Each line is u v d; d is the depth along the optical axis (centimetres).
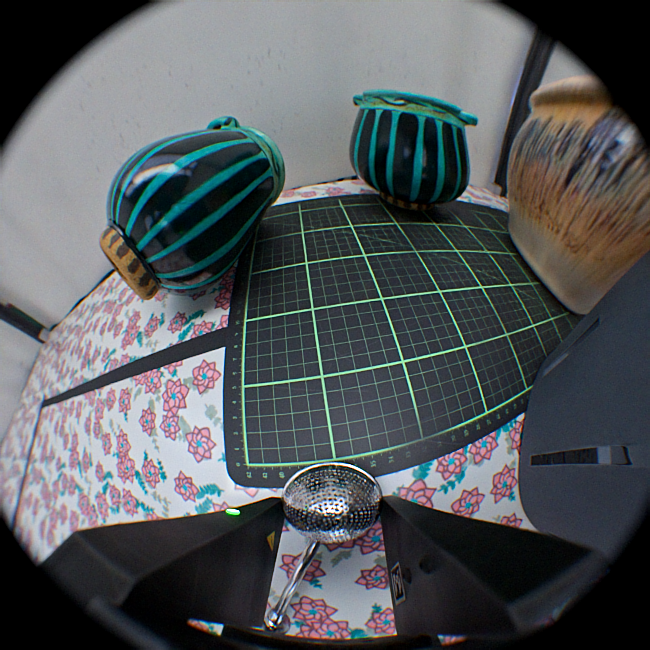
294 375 13.4
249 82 11.6
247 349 14.6
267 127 19.1
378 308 15.6
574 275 9.8
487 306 15.0
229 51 6.9
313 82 13.8
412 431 11.0
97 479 8.0
